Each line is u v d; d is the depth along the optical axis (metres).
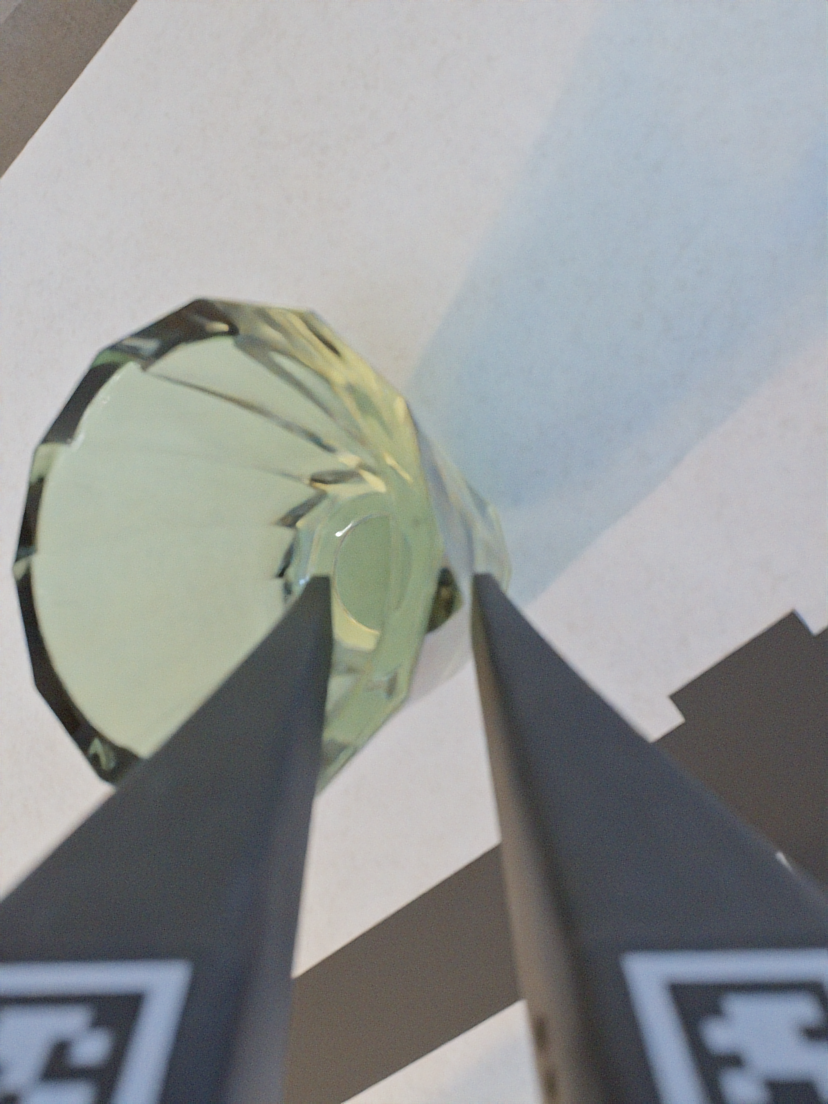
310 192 0.244
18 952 0.072
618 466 0.205
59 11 0.407
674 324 0.200
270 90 0.252
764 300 0.192
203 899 0.078
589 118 0.211
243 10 0.257
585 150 0.211
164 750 0.102
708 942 0.072
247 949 0.074
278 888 0.089
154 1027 0.065
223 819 0.089
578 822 0.088
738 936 0.072
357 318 0.236
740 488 0.193
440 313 0.226
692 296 0.199
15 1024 0.065
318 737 0.133
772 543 0.190
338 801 0.233
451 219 0.226
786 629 0.188
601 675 0.204
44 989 0.068
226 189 0.257
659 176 0.203
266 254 0.250
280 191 0.249
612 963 0.070
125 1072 0.061
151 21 0.272
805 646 0.186
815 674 0.185
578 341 0.210
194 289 0.261
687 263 0.200
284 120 0.249
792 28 0.192
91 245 0.279
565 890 0.079
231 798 0.093
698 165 0.200
